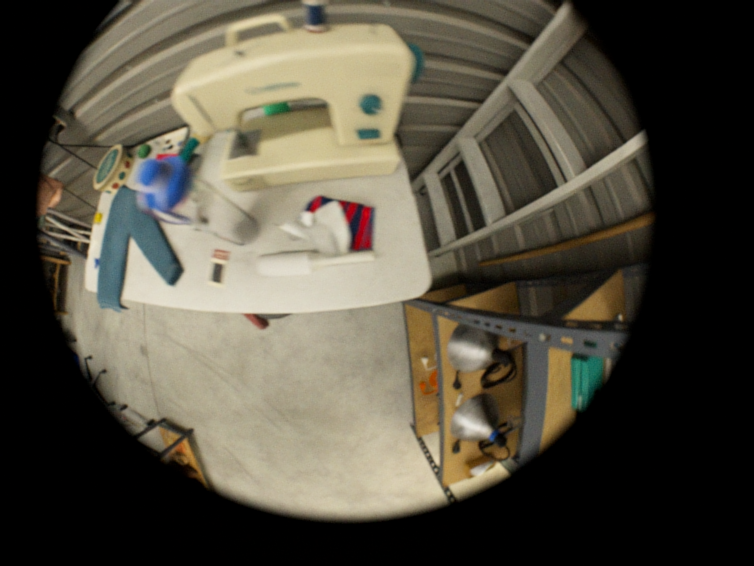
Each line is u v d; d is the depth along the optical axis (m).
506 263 0.662
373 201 0.429
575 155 0.268
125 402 0.578
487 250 0.788
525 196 0.547
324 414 0.778
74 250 0.352
